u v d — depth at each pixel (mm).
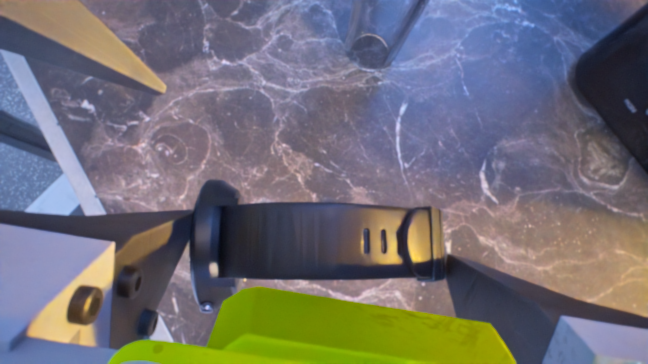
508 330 100
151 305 107
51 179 1136
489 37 283
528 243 263
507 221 265
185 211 133
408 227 122
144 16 271
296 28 276
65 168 257
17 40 113
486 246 261
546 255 263
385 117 270
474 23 284
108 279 78
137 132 260
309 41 275
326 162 264
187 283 248
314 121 267
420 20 282
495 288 109
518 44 283
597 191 271
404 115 271
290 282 251
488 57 281
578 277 262
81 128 258
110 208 252
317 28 277
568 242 265
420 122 271
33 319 56
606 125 278
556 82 281
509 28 285
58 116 258
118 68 122
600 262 264
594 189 271
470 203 265
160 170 257
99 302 69
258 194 258
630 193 272
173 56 268
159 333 246
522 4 288
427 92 274
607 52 250
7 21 102
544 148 273
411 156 267
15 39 113
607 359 72
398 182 264
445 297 255
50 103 259
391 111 271
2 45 119
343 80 272
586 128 277
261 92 268
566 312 90
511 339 98
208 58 269
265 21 275
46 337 60
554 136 275
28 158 1140
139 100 263
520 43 284
